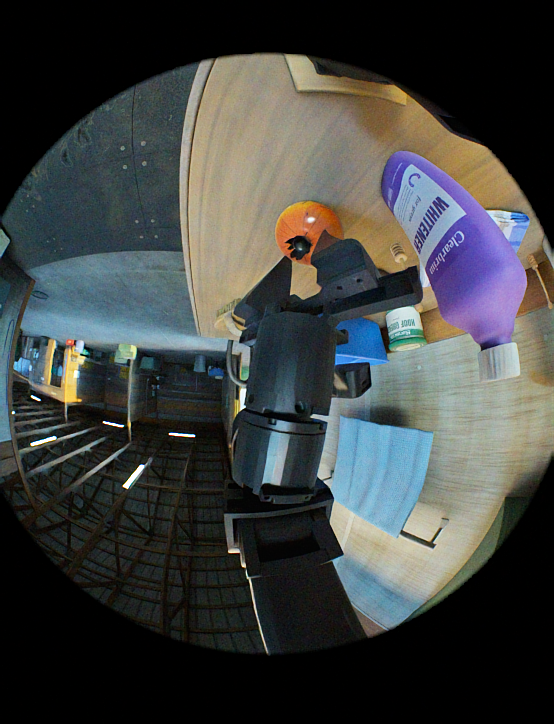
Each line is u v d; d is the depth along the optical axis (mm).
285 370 87
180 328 3142
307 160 85
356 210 135
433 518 159
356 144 55
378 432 378
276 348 93
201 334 635
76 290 1259
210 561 1716
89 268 1003
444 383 283
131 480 2239
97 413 6351
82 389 4663
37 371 2655
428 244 66
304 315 94
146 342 4234
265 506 80
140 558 1006
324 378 90
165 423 7752
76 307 1677
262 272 277
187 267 253
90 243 717
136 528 2042
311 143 66
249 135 60
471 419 186
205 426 8486
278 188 122
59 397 3201
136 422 7009
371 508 310
